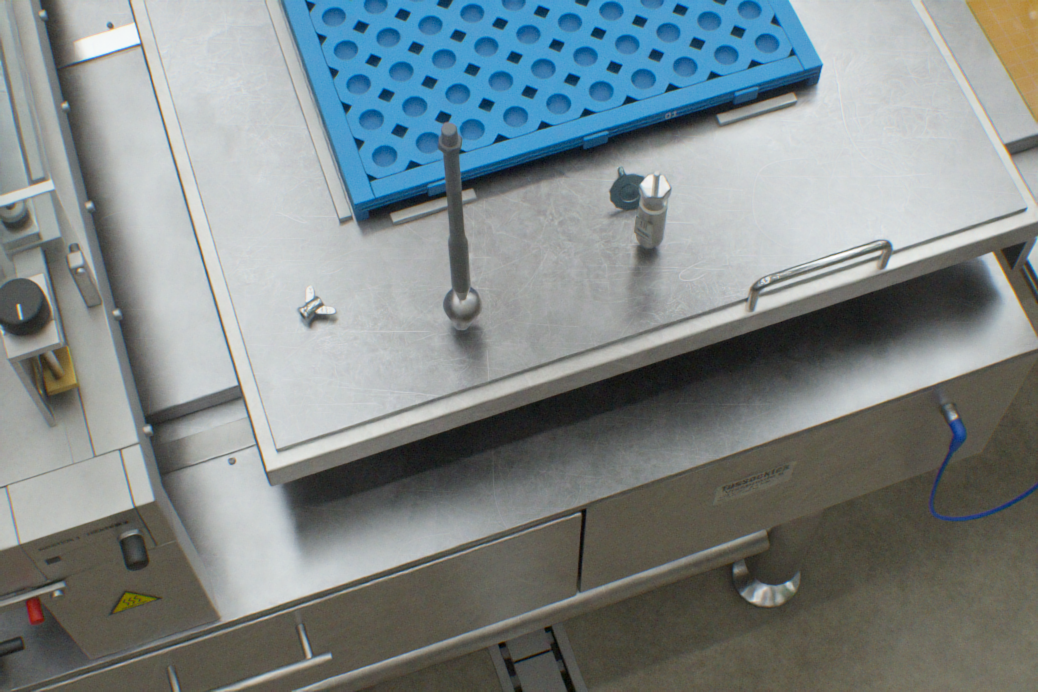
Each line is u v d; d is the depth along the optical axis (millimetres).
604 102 1532
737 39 1563
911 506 2422
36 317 1147
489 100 1549
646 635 2342
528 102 1533
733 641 2336
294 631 1560
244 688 1521
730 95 1542
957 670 2312
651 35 1565
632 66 1550
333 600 1522
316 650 1630
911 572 2377
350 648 1660
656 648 2333
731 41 1562
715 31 1567
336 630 1598
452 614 1674
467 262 1362
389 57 1557
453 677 2318
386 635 1662
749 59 1552
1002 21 1744
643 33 1566
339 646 1643
